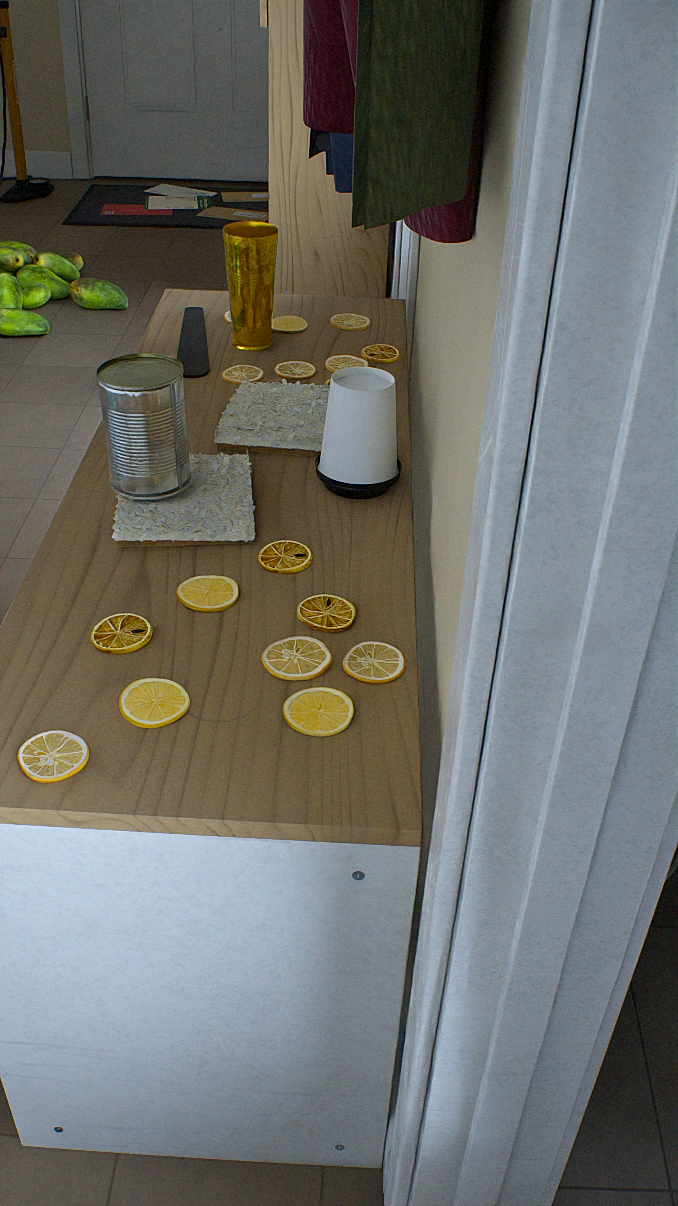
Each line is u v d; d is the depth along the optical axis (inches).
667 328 15.06
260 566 36.59
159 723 29.95
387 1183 35.39
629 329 15.54
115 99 136.66
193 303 56.41
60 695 30.94
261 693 31.33
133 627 33.48
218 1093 35.20
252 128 138.29
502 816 21.69
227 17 130.28
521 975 24.14
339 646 33.25
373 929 29.65
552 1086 27.71
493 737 20.41
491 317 23.27
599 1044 27.09
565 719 19.53
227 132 138.69
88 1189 36.91
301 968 30.85
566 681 19.53
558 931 23.15
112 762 28.83
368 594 35.54
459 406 29.93
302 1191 37.18
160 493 38.03
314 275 96.39
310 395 46.17
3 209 130.25
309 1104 35.40
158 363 37.53
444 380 35.88
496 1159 29.29
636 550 17.29
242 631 33.69
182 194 136.48
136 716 30.20
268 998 31.81
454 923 24.59
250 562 36.82
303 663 32.38
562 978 24.87
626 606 17.95
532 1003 24.77
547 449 16.76
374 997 31.58
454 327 32.84
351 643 33.39
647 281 15.11
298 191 92.01
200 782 28.35
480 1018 25.95
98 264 114.56
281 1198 36.95
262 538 38.08
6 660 32.13
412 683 31.93
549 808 20.88
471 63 21.67
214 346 51.84
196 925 29.85
